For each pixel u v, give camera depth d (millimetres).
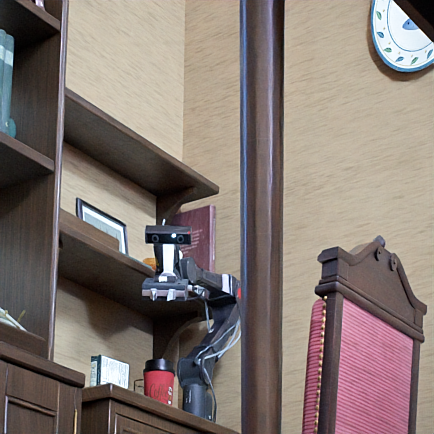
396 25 3625
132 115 3821
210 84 4007
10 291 3101
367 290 2921
